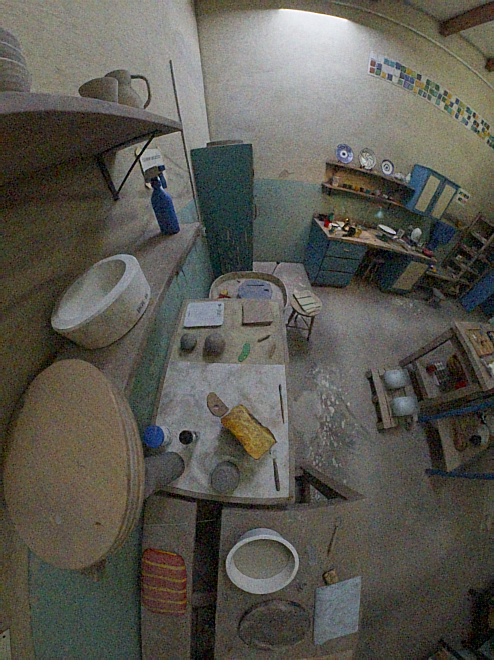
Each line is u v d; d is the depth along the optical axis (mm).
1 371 123
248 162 846
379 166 1062
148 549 290
